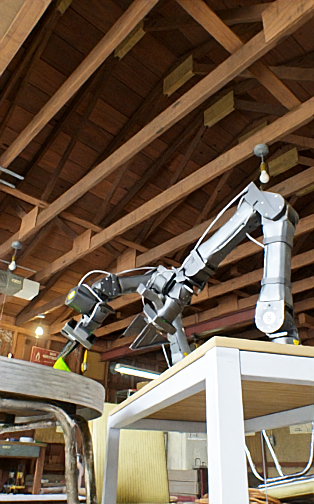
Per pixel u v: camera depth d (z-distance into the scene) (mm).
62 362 1204
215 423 572
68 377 880
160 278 1118
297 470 5789
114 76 4190
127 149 3007
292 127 2705
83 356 7358
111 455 1350
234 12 2536
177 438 7413
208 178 3192
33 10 1897
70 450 875
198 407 1176
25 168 4757
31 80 4055
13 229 5379
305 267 7253
